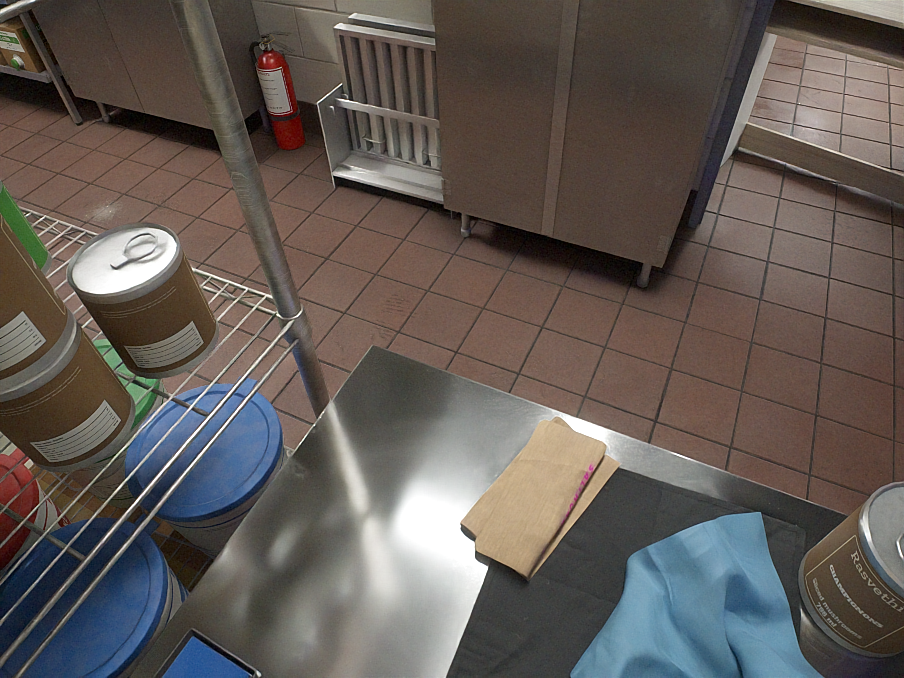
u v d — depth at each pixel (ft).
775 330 6.029
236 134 1.556
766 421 5.326
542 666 1.569
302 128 8.464
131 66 7.813
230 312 6.429
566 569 1.736
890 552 1.365
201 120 7.959
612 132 5.184
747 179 7.747
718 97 5.844
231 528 2.455
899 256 6.703
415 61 6.611
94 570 2.144
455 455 2.002
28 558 2.168
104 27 7.517
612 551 1.767
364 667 1.585
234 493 2.324
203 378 5.861
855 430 5.232
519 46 5.009
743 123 7.817
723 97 5.947
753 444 5.178
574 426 2.062
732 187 7.658
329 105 7.197
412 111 7.091
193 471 2.404
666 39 4.466
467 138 5.892
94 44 7.826
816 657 1.559
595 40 4.702
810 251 6.796
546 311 6.297
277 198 7.766
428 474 1.958
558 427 1.980
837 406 5.404
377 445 2.036
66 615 1.523
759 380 5.626
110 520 2.261
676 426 5.326
